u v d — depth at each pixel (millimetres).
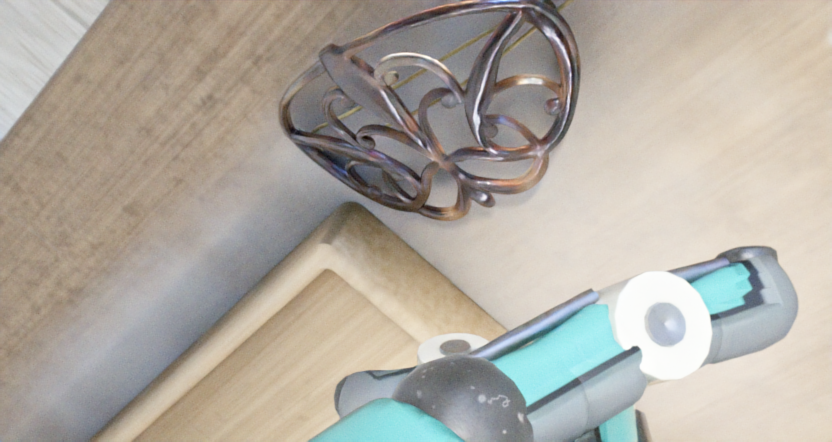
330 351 323
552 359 114
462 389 107
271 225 310
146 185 316
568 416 111
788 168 254
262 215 309
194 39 283
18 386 385
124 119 304
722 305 122
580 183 272
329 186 296
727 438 304
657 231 274
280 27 273
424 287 293
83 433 389
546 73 258
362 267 283
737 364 289
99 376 370
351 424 105
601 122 261
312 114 285
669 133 258
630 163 265
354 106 280
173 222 321
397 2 260
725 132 254
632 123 259
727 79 246
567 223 280
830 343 277
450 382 108
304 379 333
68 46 1169
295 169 297
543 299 296
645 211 272
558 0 248
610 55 251
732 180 260
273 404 343
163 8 280
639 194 269
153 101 298
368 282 283
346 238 285
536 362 113
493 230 288
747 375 290
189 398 353
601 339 116
